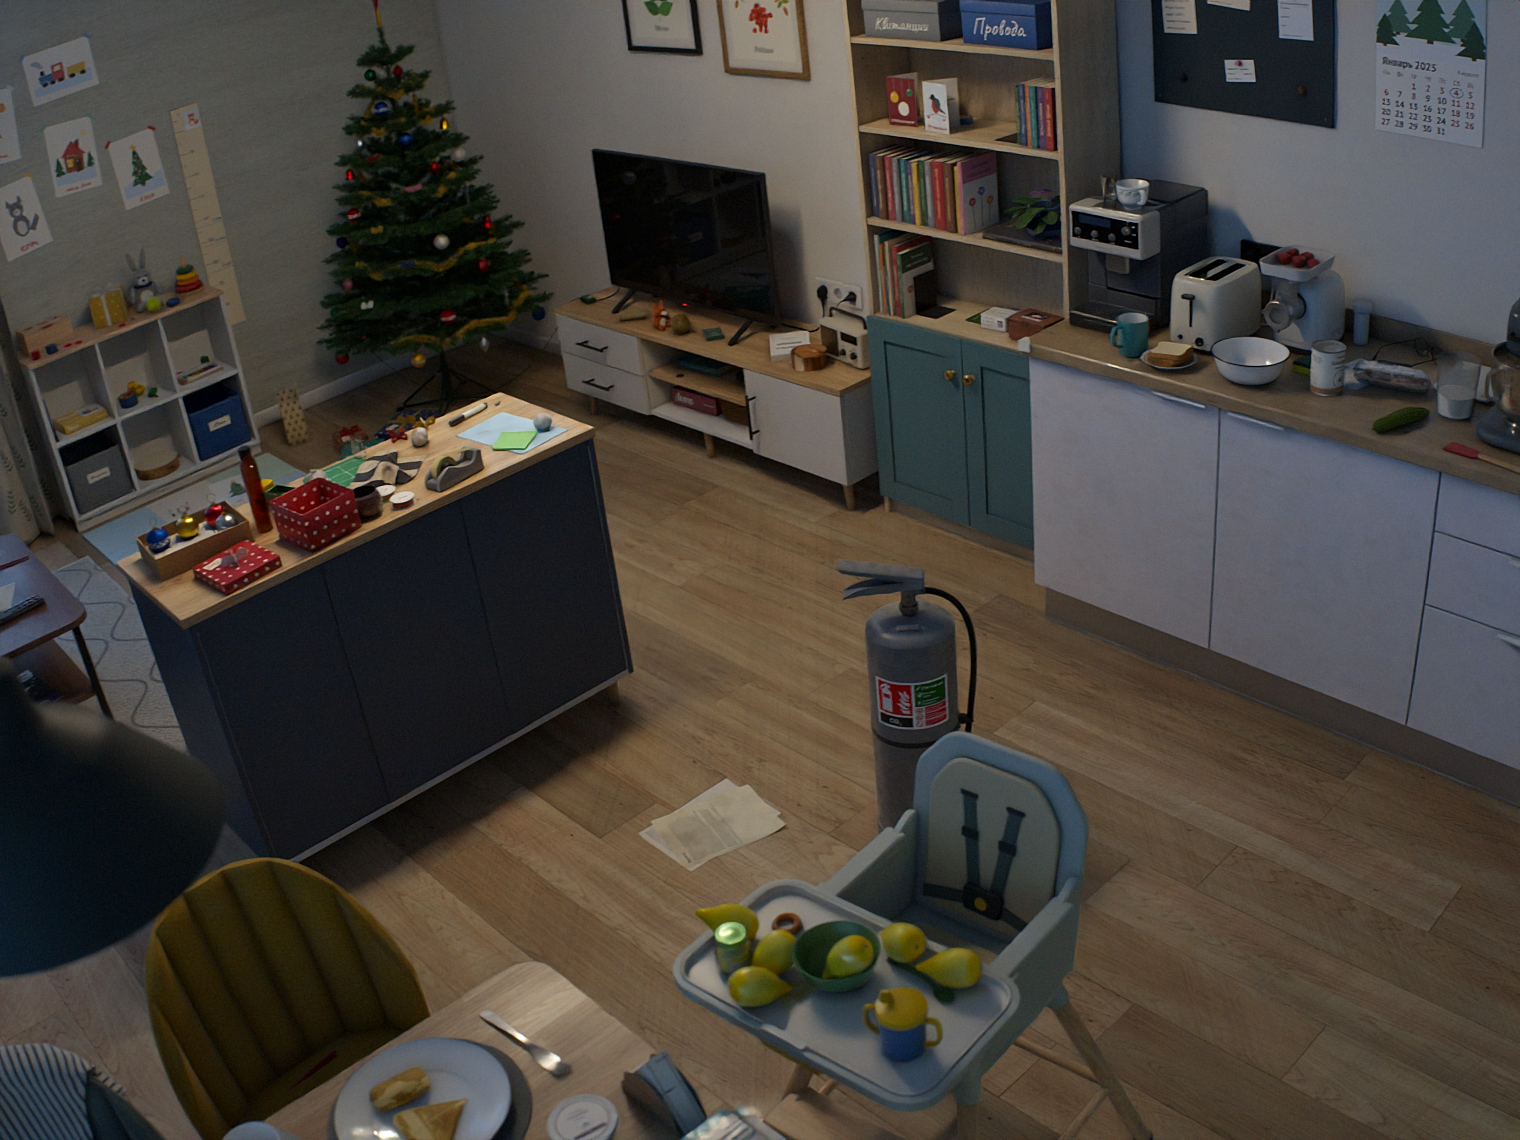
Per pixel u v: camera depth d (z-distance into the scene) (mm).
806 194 5126
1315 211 3688
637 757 3966
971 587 4555
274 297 6286
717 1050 3010
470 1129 1931
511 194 6527
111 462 5682
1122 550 3944
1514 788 3321
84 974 3352
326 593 3384
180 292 5804
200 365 6028
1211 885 3267
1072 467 3959
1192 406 3571
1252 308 3707
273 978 2448
